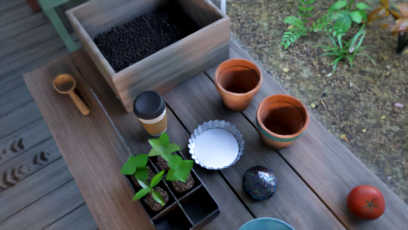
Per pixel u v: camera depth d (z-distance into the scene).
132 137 0.697
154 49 0.807
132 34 0.825
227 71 0.704
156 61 0.657
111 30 0.823
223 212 0.604
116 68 0.771
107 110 0.737
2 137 1.635
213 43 0.730
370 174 0.634
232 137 0.687
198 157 0.665
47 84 0.784
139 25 0.826
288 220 0.592
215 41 0.729
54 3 1.554
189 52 0.701
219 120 0.712
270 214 0.598
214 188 0.629
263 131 0.599
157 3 0.860
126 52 0.810
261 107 0.637
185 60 0.713
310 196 0.614
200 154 0.668
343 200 0.608
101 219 0.604
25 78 0.796
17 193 1.471
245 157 0.662
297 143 0.676
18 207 1.436
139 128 0.708
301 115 0.629
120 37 0.807
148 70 0.662
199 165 0.656
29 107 1.728
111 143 0.690
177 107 0.735
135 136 0.698
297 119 0.643
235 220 0.595
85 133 0.706
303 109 0.620
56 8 1.853
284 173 0.641
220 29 0.709
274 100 0.647
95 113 0.733
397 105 1.874
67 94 0.765
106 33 0.815
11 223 1.399
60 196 1.457
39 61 1.905
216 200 0.616
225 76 0.710
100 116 0.729
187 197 0.590
